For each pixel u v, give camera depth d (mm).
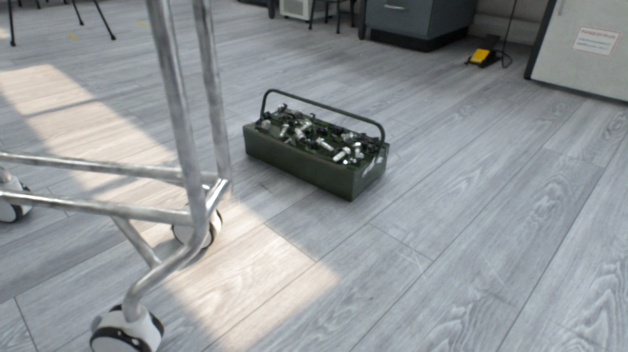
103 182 1132
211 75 567
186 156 515
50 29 2718
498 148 1313
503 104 1630
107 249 901
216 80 575
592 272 849
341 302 779
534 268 858
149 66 2036
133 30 2702
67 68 2003
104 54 2215
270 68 2016
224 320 743
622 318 751
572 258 884
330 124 1232
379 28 2386
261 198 1070
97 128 1426
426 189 1110
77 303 774
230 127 1437
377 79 1882
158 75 1918
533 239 937
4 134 1383
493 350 693
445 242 926
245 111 1559
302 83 1831
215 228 873
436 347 698
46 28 2742
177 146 510
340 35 2606
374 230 961
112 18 3031
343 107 1597
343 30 2727
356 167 1017
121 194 1083
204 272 844
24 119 1488
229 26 2816
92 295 791
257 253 893
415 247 912
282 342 704
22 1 3651
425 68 2026
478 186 1123
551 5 1695
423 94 1721
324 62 2105
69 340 706
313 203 1052
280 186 1119
